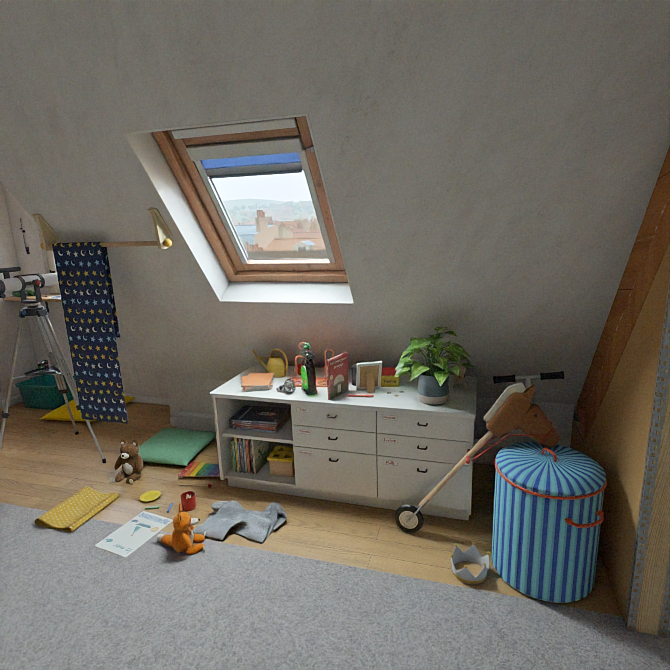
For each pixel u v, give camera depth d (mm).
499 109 1507
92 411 2606
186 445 3039
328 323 2572
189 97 1699
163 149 2080
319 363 2908
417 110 1564
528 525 1767
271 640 1679
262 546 2175
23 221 3990
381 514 2385
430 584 1914
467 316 2296
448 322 2359
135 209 2197
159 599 1883
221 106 1700
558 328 2229
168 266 2475
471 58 1410
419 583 1921
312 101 1614
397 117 1596
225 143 2022
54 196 2243
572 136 1526
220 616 1790
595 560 1826
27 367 4241
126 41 1588
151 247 2385
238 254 2556
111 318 2416
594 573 1842
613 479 1894
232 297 2613
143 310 2854
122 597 1901
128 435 3417
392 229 1973
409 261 2094
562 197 1700
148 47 1588
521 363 2494
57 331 4166
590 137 1517
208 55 1566
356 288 2304
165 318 2873
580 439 2493
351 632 1701
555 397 2670
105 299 2399
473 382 2525
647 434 1545
